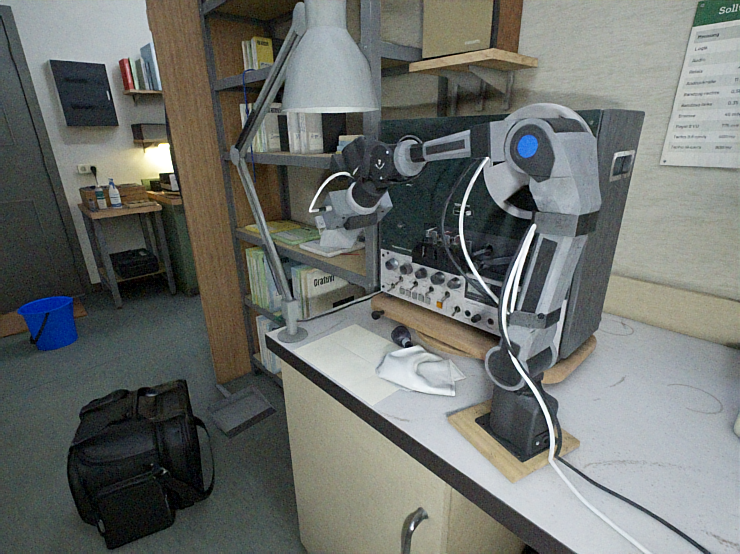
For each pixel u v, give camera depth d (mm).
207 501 1403
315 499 1004
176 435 1262
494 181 680
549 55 946
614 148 589
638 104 843
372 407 658
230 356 2054
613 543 435
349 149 708
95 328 2697
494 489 504
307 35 544
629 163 662
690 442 573
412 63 981
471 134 494
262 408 1869
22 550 1248
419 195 834
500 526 839
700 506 476
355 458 792
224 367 2047
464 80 1026
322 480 941
